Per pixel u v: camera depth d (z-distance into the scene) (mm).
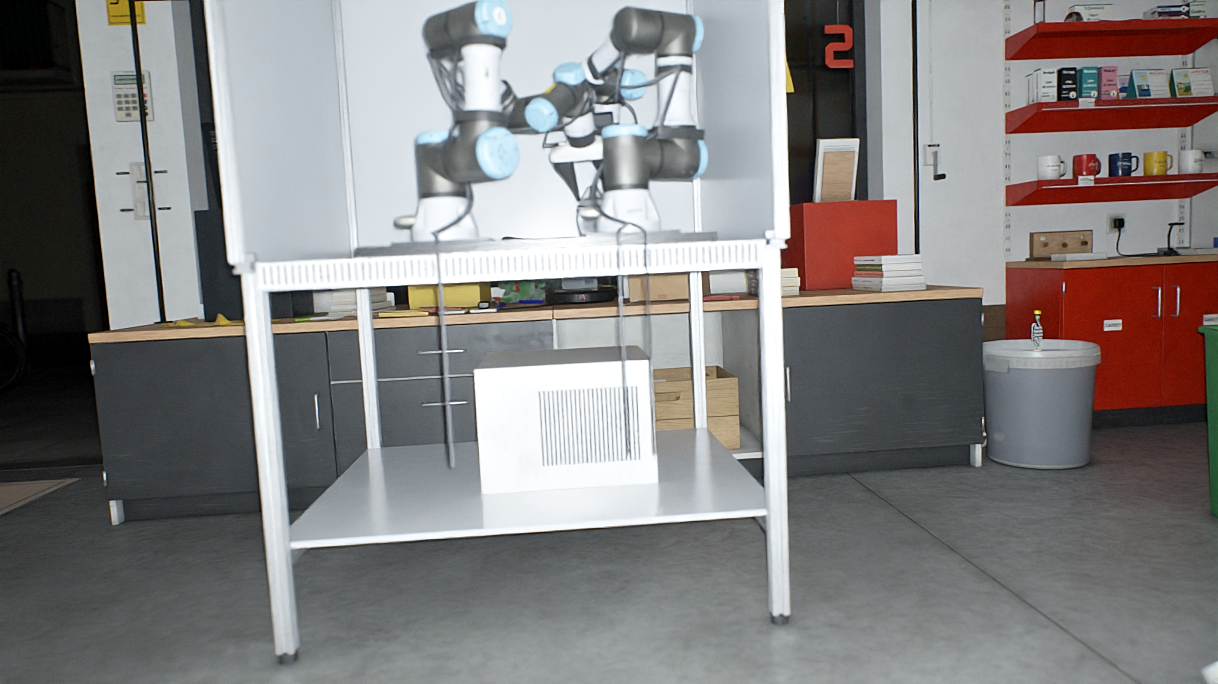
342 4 2393
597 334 3450
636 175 1621
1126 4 3515
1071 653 1520
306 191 2024
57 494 3026
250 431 2598
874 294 2706
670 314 3466
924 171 3515
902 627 1656
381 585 2005
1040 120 3518
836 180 3188
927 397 2755
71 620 1884
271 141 1787
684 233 1604
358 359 2603
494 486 1911
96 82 3234
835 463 2812
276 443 1584
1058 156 3330
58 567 2242
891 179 3508
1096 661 1488
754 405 2971
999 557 1998
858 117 3644
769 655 1567
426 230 1586
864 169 3667
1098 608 1699
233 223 1529
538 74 2452
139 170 3264
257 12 1743
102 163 3263
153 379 2561
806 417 2730
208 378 2573
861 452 2815
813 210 3063
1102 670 1456
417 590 1964
